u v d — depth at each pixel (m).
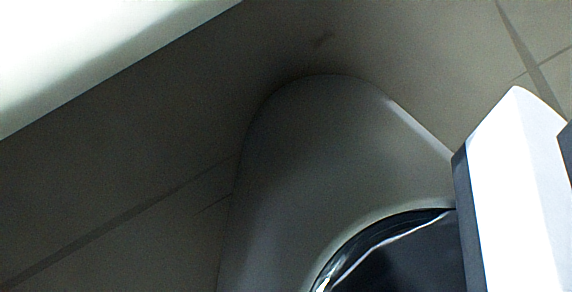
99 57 0.105
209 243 0.209
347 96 0.180
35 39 0.102
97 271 0.208
